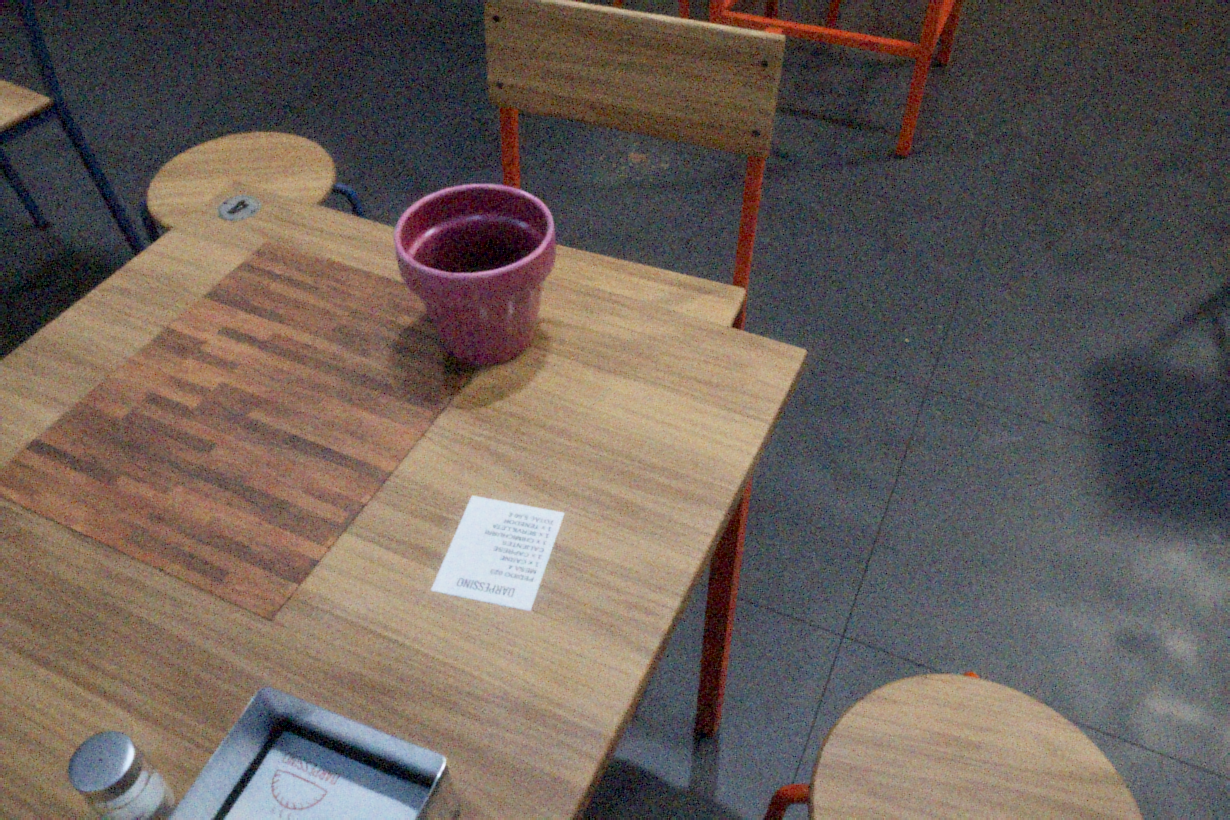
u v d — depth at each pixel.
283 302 1.016
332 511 0.829
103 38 3.042
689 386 0.925
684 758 1.446
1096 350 2.020
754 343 0.964
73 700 0.717
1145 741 1.452
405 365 0.949
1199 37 2.921
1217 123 2.598
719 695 1.374
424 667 0.730
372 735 0.625
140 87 2.831
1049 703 1.495
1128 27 2.972
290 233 1.100
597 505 0.831
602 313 0.998
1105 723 1.472
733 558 1.137
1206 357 2.000
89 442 0.888
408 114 2.705
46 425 0.905
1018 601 1.618
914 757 0.977
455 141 2.607
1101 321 2.079
